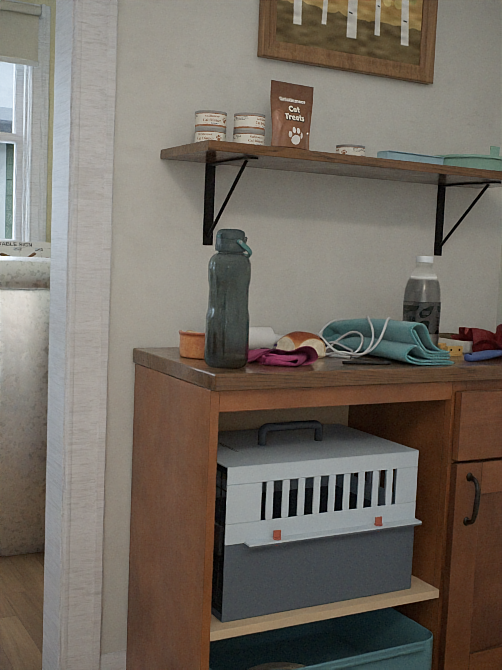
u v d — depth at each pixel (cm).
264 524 169.0
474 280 235.9
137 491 189.6
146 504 185.1
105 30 179.9
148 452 183.9
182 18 189.4
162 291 193.6
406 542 186.3
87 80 179.7
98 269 184.4
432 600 190.5
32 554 293.5
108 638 195.8
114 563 194.7
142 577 187.4
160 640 179.0
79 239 182.4
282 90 192.4
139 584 189.0
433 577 190.1
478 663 193.1
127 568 196.3
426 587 189.3
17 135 425.9
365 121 214.3
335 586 178.6
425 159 198.9
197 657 163.4
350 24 208.1
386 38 213.4
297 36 201.8
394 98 217.6
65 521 187.1
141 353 187.0
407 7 215.3
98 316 185.3
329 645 210.7
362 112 213.6
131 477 194.6
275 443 186.2
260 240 203.9
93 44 179.4
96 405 187.1
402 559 186.2
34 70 419.7
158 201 191.0
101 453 188.3
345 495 177.5
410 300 200.0
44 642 200.0
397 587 186.4
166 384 175.3
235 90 197.0
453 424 185.6
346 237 215.1
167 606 175.7
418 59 218.5
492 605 194.5
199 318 198.5
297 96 194.8
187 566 167.0
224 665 198.3
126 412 192.4
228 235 161.8
